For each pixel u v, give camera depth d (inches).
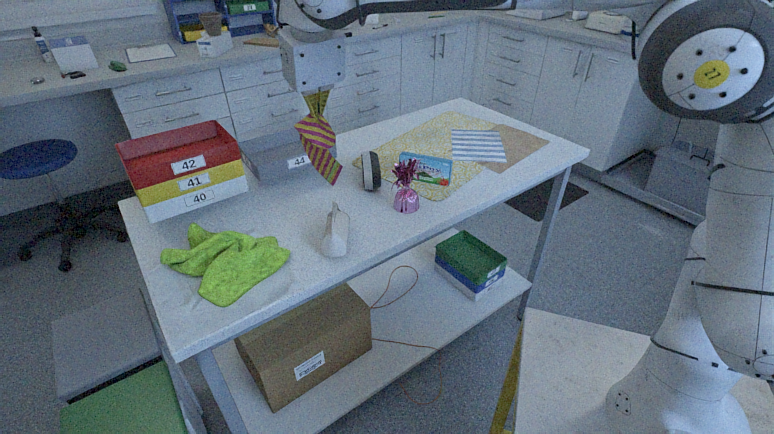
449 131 56.37
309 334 47.92
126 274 82.31
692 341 22.57
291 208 42.00
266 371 44.39
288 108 95.92
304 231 38.92
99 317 45.73
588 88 99.28
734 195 17.24
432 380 63.07
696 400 23.30
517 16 112.51
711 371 21.90
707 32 12.89
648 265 83.32
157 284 33.39
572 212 98.31
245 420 48.47
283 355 45.65
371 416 58.60
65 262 81.89
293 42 23.87
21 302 76.50
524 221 95.57
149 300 76.67
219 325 29.99
